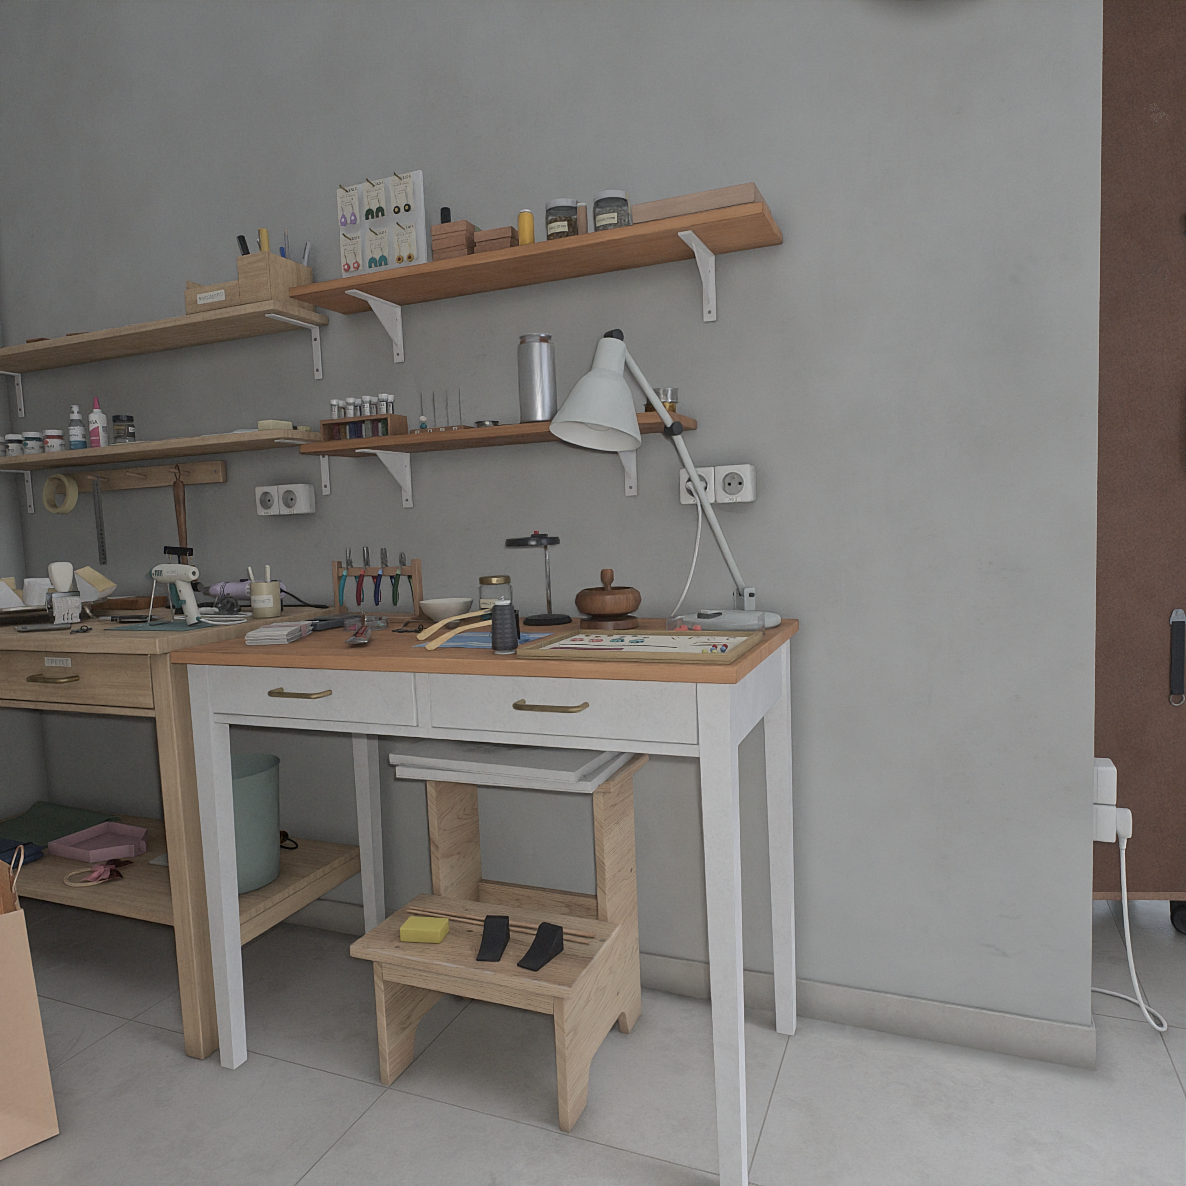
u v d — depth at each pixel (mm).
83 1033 1617
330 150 1789
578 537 1659
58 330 2151
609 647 1214
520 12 1599
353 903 1967
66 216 2101
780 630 1358
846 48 1390
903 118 1369
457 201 1688
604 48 1544
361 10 1728
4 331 2228
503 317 1674
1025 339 1333
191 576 1566
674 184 1520
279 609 1717
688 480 1525
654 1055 1479
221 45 1870
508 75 1620
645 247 1444
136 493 2103
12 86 2129
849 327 1431
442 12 1660
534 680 1187
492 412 1704
